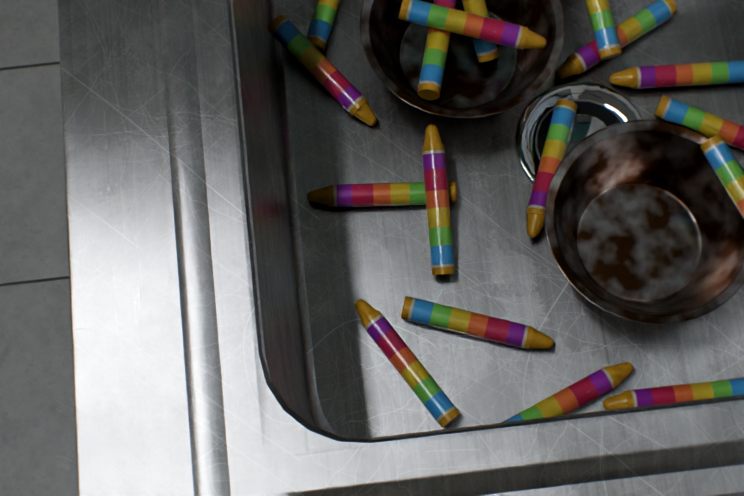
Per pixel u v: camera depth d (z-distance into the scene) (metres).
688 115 0.852
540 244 0.841
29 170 1.636
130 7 0.686
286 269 0.783
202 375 0.618
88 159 0.659
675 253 0.836
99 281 0.638
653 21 0.877
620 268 0.833
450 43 0.886
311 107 0.874
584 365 0.815
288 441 0.610
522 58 0.875
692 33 0.888
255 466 0.606
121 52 0.678
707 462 0.609
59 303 1.580
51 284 1.588
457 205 0.850
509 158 0.860
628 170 0.842
